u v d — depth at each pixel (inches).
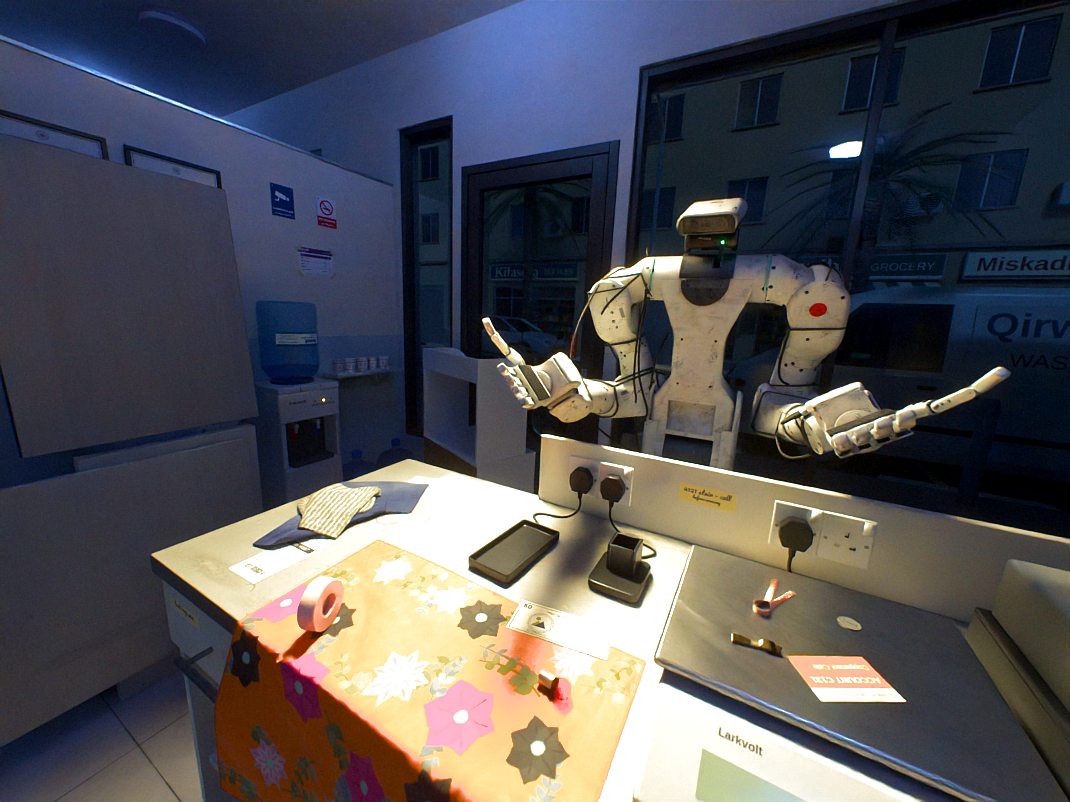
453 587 26.88
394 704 18.72
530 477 82.67
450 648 21.99
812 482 72.21
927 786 13.43
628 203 79.28
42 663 47.39
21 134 55.00
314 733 19.86
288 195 85.68
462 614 24.51
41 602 46.69
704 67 71.54
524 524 34.75
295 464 80.94
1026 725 16.43
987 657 19.41
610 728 18.07
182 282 56.81
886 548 27.17
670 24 71.27
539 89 84.58
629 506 35.79
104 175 49.86
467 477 45.07
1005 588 19.54
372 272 106.25
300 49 102.45
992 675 18.88
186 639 28.36
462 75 92.95
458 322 104.25
